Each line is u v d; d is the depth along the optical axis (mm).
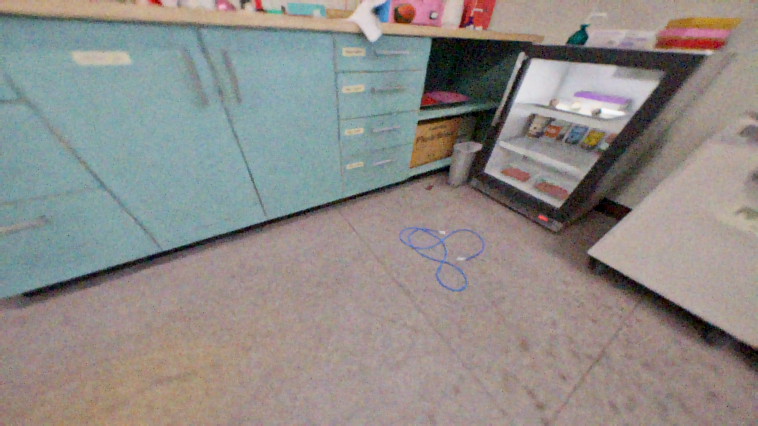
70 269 784
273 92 786
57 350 699
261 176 942
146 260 969
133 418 585
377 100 1013
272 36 697
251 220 1041
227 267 966
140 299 839
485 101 1616
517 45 1406
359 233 1163
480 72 1649
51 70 528
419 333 780
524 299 898
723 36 825
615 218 1339
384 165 1276
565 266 1040
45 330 743
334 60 824
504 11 1470
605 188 1154
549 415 620
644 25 1037
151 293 859
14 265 700
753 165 574
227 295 865
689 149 1044
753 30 840
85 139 621
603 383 684
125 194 740
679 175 677
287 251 1049
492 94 1629
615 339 788
